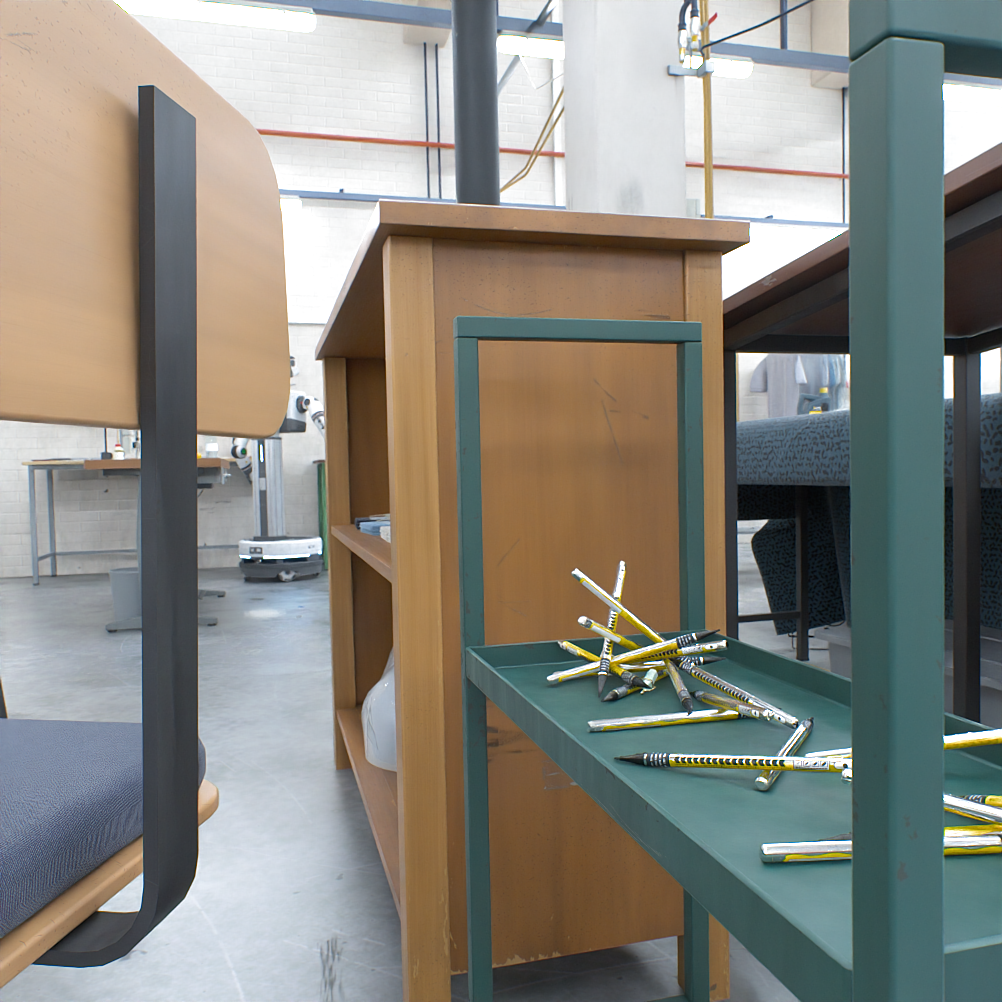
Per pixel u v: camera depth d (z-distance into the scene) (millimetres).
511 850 1042
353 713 1977
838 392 7275
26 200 349
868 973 277
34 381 352
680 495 893
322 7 4590
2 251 335
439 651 1005
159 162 419
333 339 1724
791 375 7175
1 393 333
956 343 1439
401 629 992
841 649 2071
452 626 1014
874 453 267
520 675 802
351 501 2030
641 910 1089
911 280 260
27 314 348
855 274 273
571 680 778
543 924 1056
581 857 1066
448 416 1004
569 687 754
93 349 390
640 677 751
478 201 3661
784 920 322
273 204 588
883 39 259
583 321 846
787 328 1351
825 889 386
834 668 2102
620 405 1058
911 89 257
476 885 838
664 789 510
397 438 984
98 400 393
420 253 983
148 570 425
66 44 375
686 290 1070
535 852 1050
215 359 503
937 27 259
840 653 2075
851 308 275
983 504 2324
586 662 849
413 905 1007
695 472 882
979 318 1343
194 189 452
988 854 417
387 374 1014
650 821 434
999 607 2286
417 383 987
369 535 1656
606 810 490
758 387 7558
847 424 1886
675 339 872
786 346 1358
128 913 477
